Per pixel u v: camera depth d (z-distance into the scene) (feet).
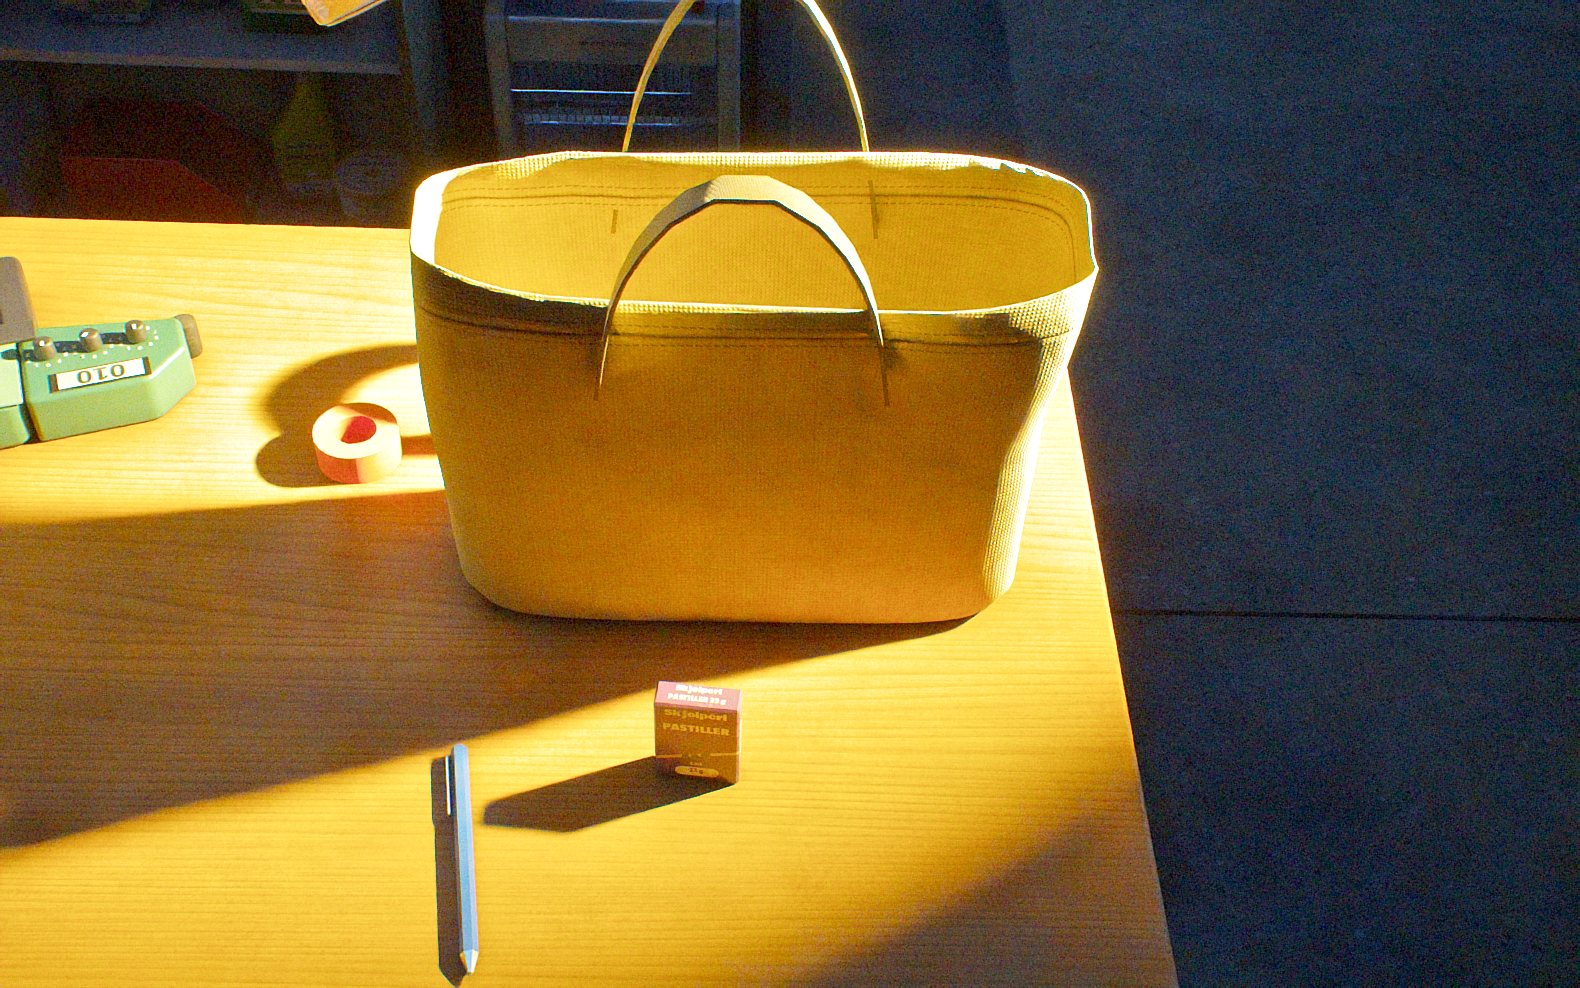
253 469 3.731
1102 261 9.278
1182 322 8.943
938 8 11.014
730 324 2.924
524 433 3.097
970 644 3.446
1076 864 3.103
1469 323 8.987
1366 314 9.020
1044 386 3.055
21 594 3.474
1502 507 8.076
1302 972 6.397
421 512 3.656
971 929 3.007
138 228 4.290
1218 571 7.753
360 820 3.128
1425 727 7.186
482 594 3.448
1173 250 9.358
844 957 2.963
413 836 3.107
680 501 3.194
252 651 3.388
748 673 3.381
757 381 3.024
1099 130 10.125
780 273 3.375
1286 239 9.445
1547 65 10.683
